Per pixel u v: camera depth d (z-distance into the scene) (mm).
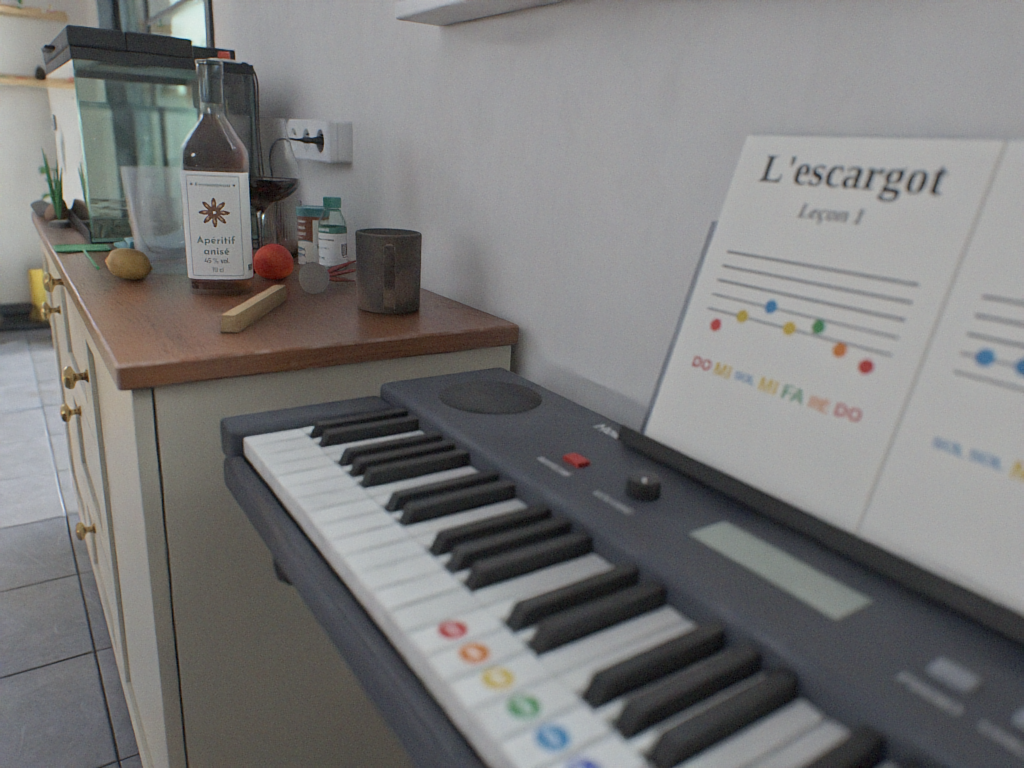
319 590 512
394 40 1145
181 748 832
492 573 470
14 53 3869
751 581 450
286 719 897
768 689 373
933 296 476
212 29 1972
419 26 1077
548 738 349
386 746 997
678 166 705
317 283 1026
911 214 497
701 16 662
